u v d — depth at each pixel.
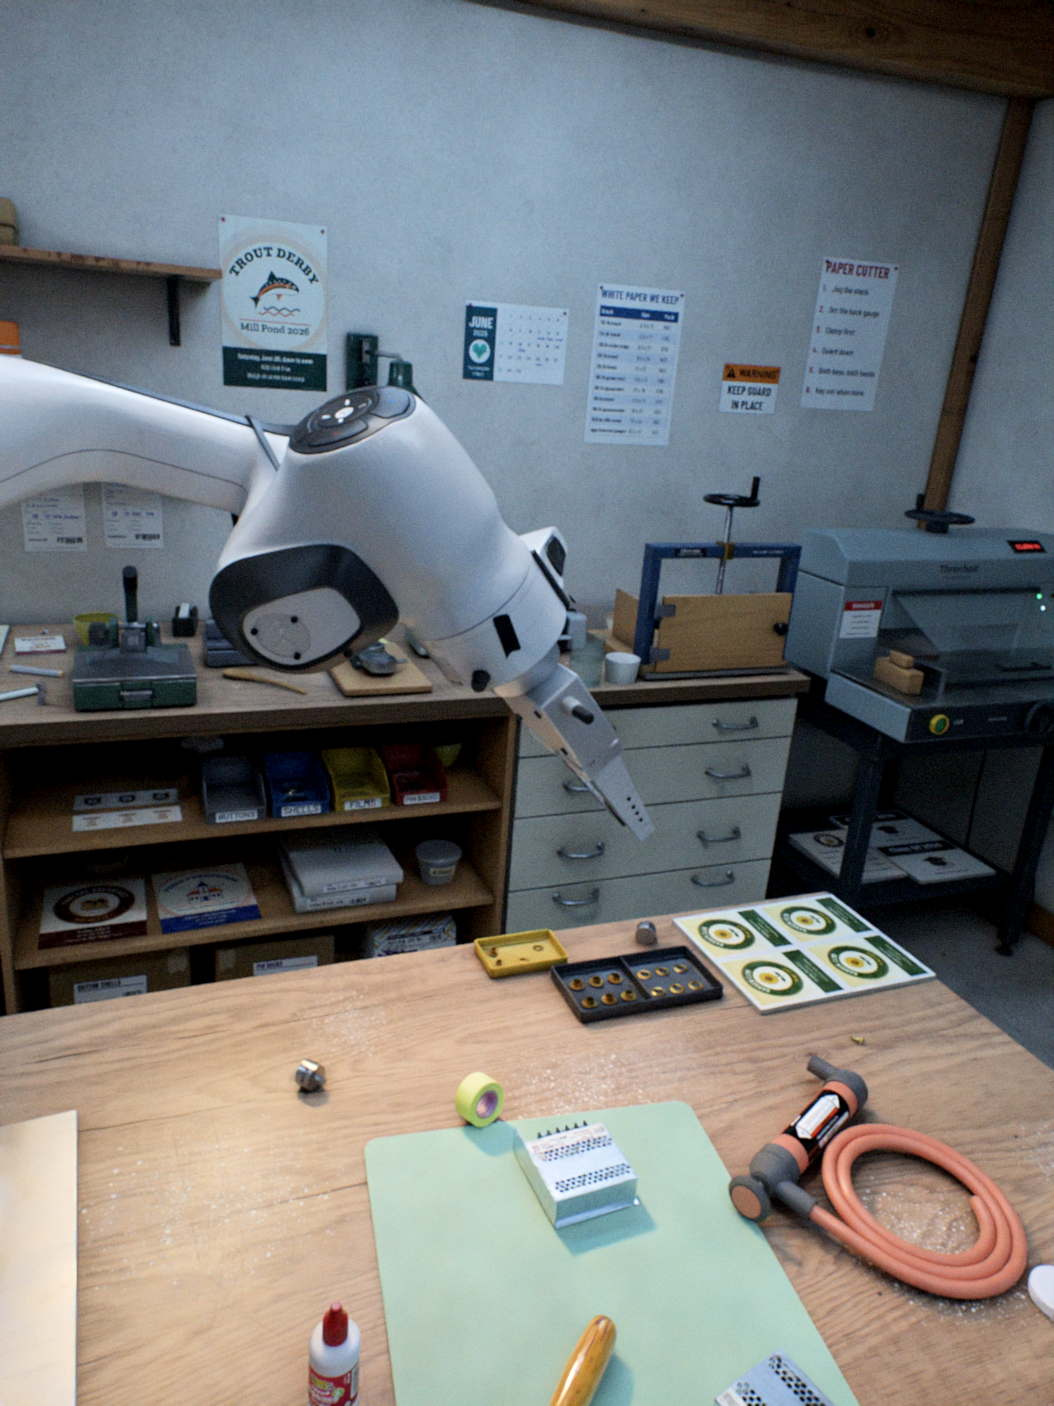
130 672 2.052
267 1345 0.813
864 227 3.054
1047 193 3.079
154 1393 0.773
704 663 2.512
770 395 3.123
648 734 2.495
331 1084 1.091
